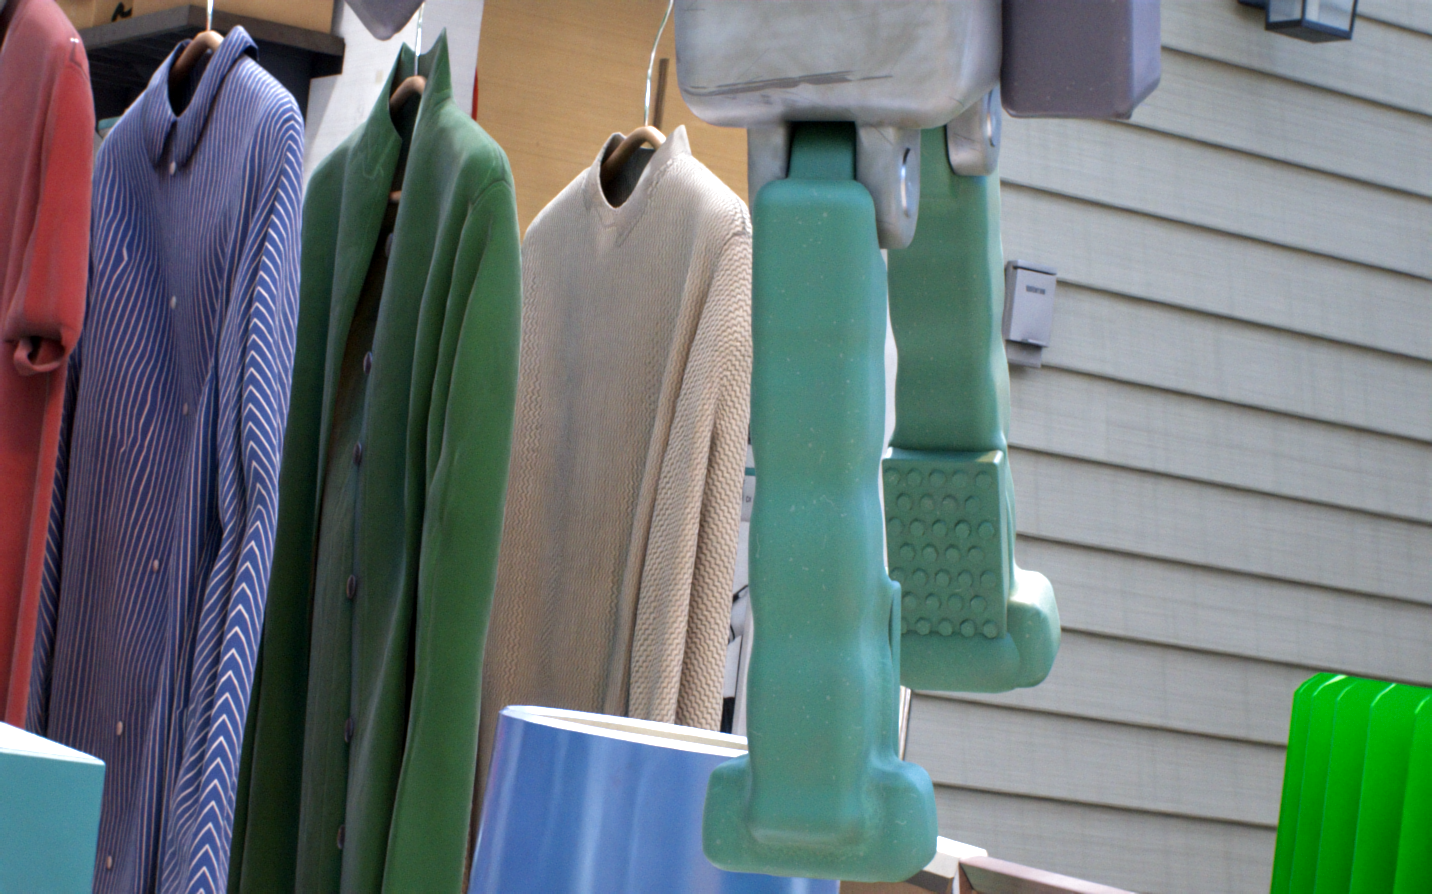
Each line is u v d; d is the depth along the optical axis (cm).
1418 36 581.6
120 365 309.5
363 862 294.9
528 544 331.5
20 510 279.2
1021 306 543.8
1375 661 581.1
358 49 879.6
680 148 313.4
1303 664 574.5
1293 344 572.8
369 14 58.0
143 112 307.9
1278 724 573.1
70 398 320.6
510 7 1261.0
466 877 335.0
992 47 56.0
